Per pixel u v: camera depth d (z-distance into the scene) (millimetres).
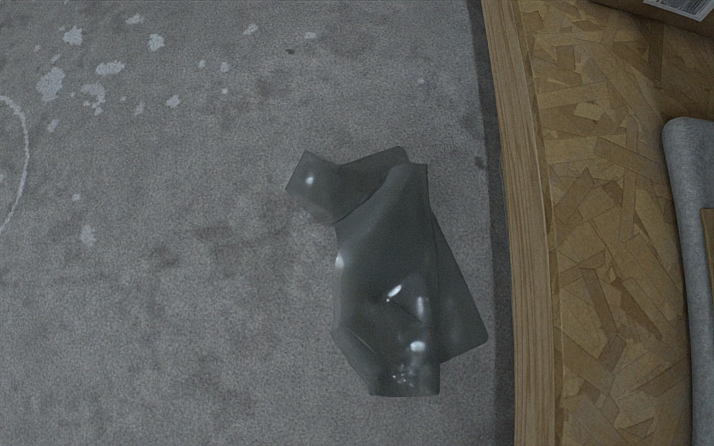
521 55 321
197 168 543
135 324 485
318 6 621
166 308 492
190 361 476
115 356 474
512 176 344
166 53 593
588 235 267
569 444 229
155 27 608
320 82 582
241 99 572
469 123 570
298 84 580
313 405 467
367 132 562
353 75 586
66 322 482
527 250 310
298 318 494
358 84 582
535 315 289
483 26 620
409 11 623
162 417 456
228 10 617
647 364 243
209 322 490
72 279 497
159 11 617
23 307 484
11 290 489
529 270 304
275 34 604
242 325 490
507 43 350
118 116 563
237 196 533
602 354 245
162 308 492
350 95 577
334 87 580
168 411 459
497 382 478
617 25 320
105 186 533
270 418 462
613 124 291
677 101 301
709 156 253
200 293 499
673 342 247
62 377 463
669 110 298
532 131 304
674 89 304
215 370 474
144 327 485
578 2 325
